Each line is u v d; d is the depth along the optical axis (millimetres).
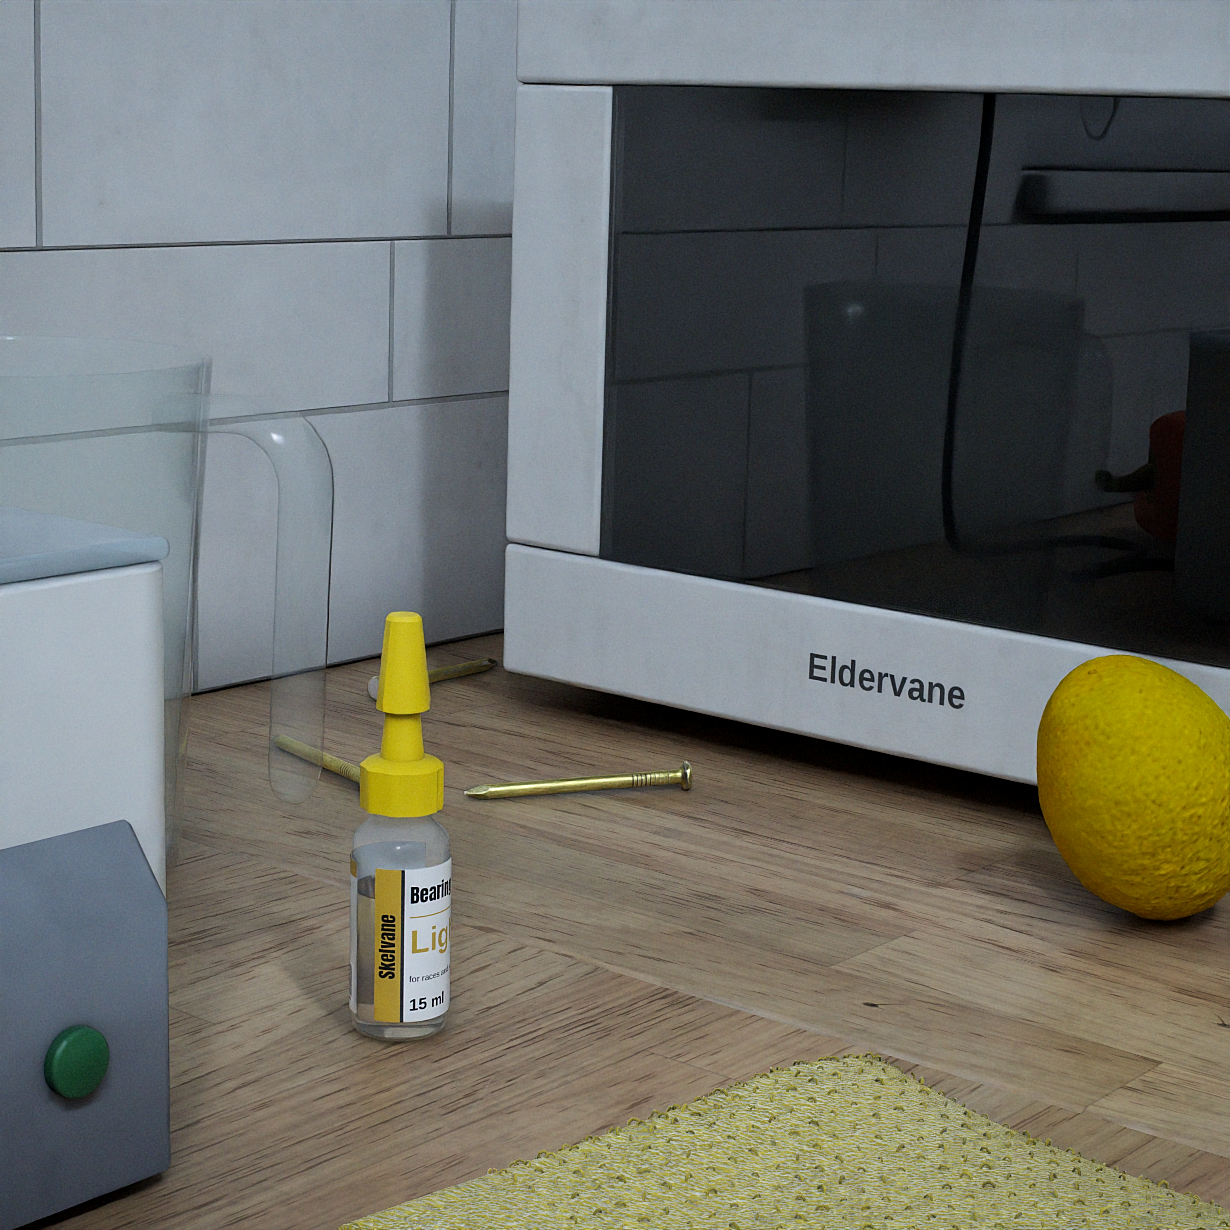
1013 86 743
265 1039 581
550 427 878
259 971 627
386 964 576
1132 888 664
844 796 808
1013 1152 505
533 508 888
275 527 935
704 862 731
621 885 707
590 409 865
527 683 955
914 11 761
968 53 751
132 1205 491
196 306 889
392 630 569
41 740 473
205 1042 578
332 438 951
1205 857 656
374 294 957
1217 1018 614
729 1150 496
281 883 699
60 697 475
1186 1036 601
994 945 665
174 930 656
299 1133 528
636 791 806
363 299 953
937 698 789
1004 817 789
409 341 976
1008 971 644
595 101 846
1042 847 757
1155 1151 532
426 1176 509
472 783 810
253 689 931
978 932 675
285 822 759
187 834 744
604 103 843
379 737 866
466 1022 597
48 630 470
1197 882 661
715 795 804
